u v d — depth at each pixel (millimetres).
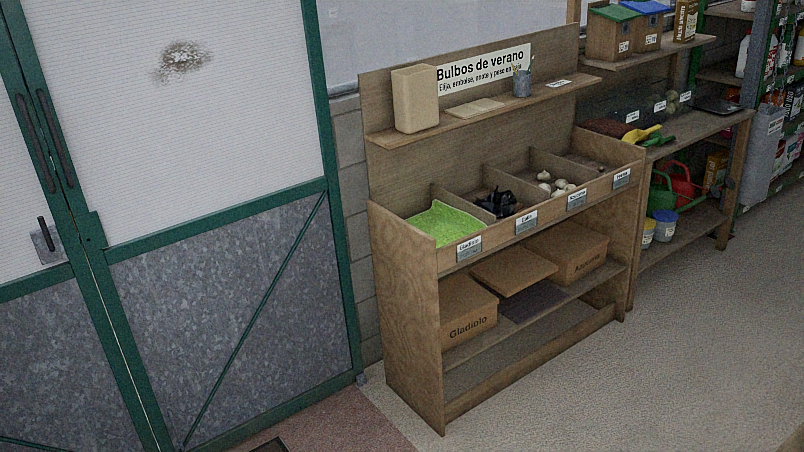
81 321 1830
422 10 2319
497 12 2537
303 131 2049
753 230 3479
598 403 2417
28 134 1553
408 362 2342
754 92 3017
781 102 3380
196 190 1903
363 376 2584
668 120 2883
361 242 2425
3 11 1424
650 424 2302
